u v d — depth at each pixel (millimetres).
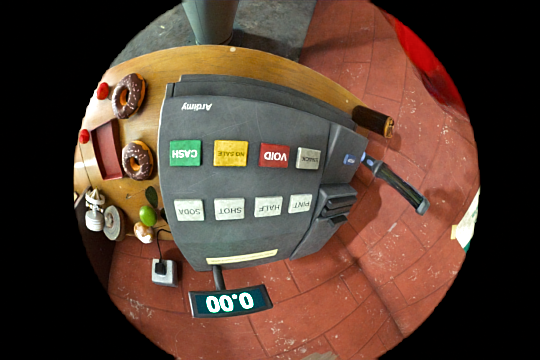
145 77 105
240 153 150
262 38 640
